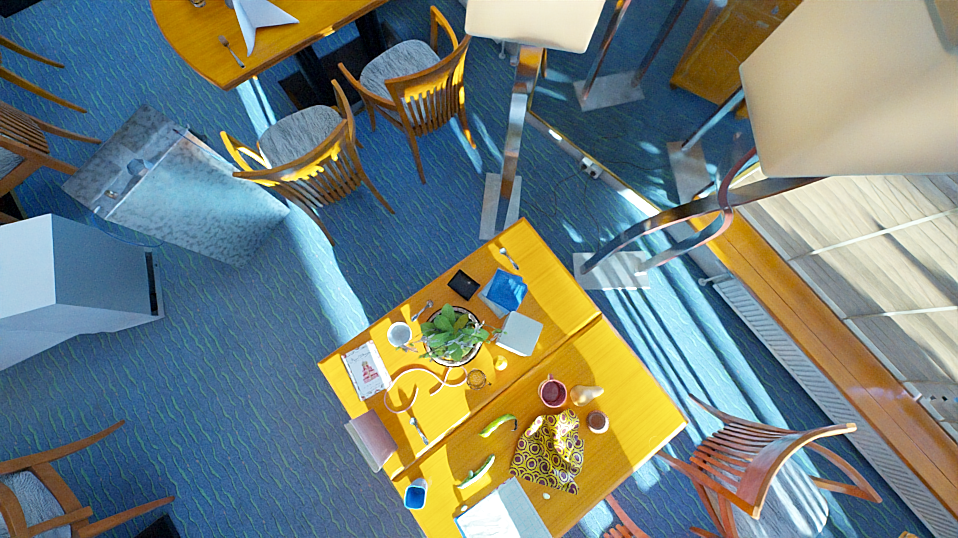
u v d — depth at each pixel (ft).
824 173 2.397
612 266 7.272
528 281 4.530
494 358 4.205
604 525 6.288
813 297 6.092
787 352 6.386
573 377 4.286
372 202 7.512
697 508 6.376
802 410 6.774
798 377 6.531
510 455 4.086
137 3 8.484
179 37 5.408
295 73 7.911
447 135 7.887
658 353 6.952
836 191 4.827
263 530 6.169
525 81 3.333
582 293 4.513
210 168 5.363
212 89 8.021
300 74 7.908
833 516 6.391
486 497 3.975
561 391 4.139
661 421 4.198
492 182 7.622
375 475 6.389
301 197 5.708
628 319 7.084
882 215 4.594
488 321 4.411
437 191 7.595
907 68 1.608
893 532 6.354
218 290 7.049
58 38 8.231
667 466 6.516
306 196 5.886
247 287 7.073
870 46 1.753
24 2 8.307
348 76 5.655
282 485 6.325
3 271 5.137
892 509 6.435
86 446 5.777
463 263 4.566
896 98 1.720
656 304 7.160
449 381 4.249
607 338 4.395
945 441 5.629
